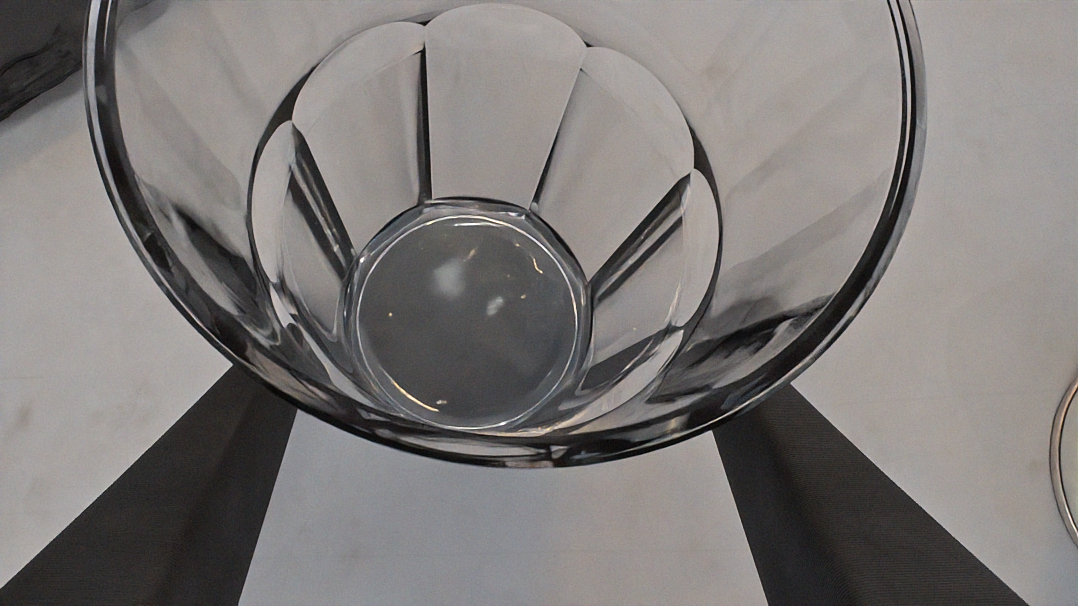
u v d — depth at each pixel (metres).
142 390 0.202
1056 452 0.220
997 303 0.231
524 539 0.204
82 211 0.211
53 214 0.210
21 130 0.214
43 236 0.208
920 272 0.231
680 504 0.210
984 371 0.226
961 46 0.249
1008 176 0.241
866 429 0.219
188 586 0.097
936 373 0.225
